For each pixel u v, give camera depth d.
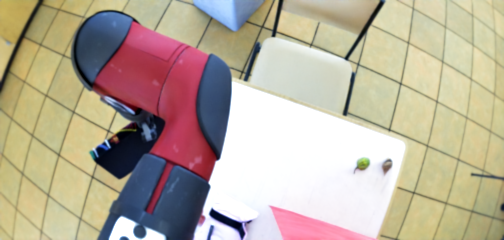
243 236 0.709
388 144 0.833
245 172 0.813
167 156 0.243
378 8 0.889
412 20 1.750
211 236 0.730
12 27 1.461
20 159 1.509
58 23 1.711
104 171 1.523
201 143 0.257
